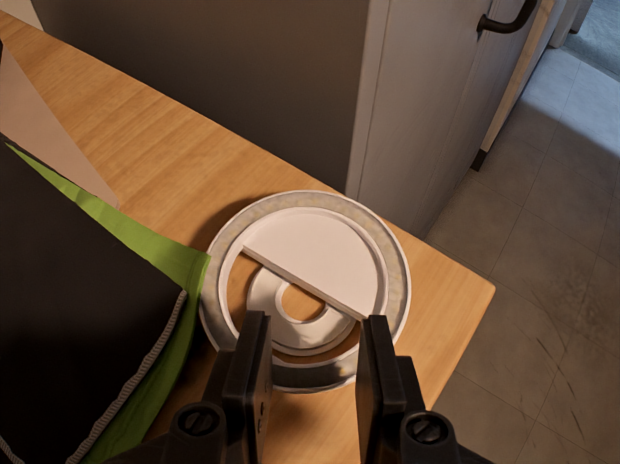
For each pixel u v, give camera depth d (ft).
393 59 0.775
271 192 0.708
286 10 0.683
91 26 1.148
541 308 3.722
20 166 0.692
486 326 3.635
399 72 0.845
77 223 0.627
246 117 1.009
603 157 4.795
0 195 0.657
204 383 0.543
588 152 4.823
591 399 3.239
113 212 0.652
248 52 0.826
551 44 6.086
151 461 0.257
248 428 0.311
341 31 0.651
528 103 5.245
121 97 0.837
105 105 0.824
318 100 0.810
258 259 0.602
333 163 0.932
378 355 0.345
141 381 0.520
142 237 0.637
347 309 0.554
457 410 3.248
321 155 0.938
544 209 4.325
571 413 3.185
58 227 0.622
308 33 0.695
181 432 0.266
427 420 0.293
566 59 5.926
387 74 0.792
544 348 3.513
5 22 1.068
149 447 0.269
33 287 0.572
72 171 0.711
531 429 3.135
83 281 0.589
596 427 3.100
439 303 0.609
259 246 0.584
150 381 0.523
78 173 0.709
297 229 0.594
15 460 0.449
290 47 0.747
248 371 0.321
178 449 0.251
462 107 1.824
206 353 0.565
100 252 0.613
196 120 0.796
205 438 0.263
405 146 1.245
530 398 3.278
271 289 0.599
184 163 0.739
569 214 4.300
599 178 4.600
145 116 0.804
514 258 4.002
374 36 0.647
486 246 4.069
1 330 0.536
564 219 4.263
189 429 0.271
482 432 3.144
